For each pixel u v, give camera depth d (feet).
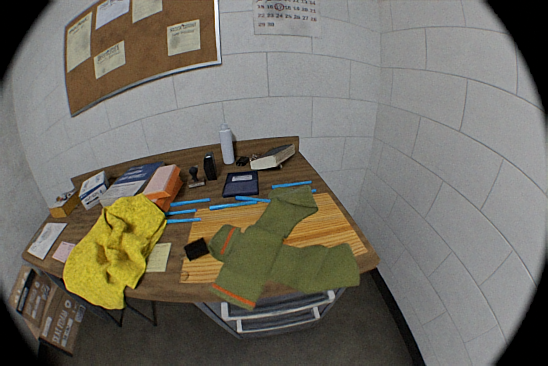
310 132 2.619
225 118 2.311
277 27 1.666
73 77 1.175
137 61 1.509
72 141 1.787
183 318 2.528
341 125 2.613
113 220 1.146
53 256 0.787
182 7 1.231
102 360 1.114
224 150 2.217
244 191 1.690
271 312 1.058
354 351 1.856
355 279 0.881
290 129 2.550
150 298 0.840
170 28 1.376
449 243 1.325
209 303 1.132
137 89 1.780
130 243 1.022
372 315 2.366
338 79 2.180
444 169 1.412
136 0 0.908
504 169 0.535
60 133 1.591
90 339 1.372
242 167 2.233
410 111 1.799
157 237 1.217
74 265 0.797
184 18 1.343
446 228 1.400
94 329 1.638
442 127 1.322
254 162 2.042
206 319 2.575
